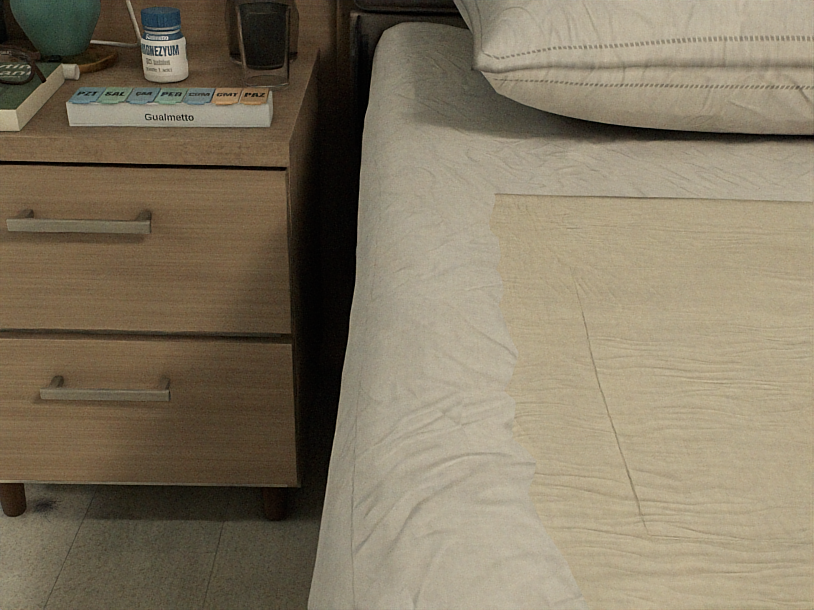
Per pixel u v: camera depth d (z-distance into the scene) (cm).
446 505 37.1
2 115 96.7
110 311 107.2
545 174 72.2
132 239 102.9
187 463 117.9
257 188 100.1
